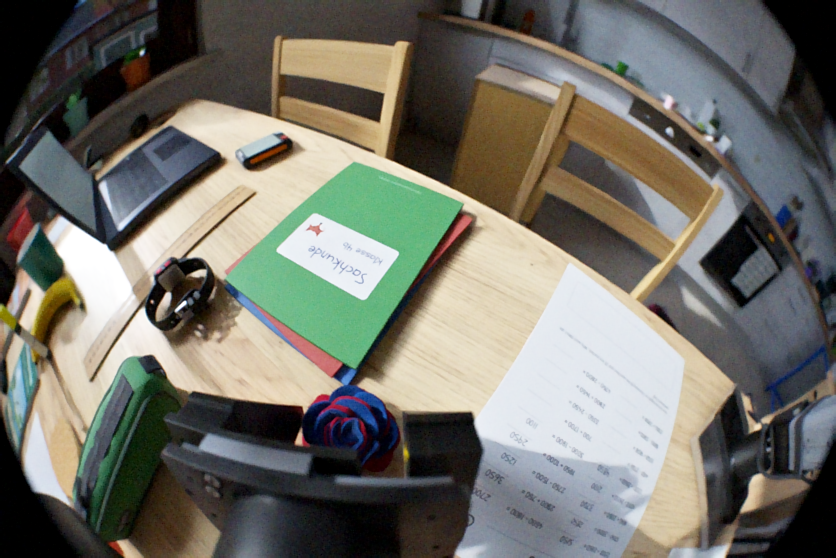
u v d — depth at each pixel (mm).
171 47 394
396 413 191
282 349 204
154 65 392
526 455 179
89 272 193
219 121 418
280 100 612
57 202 107
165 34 343
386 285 236
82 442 88
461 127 1643
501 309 252
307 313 212
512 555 130
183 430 68
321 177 326
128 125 412
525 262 288
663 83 1027
